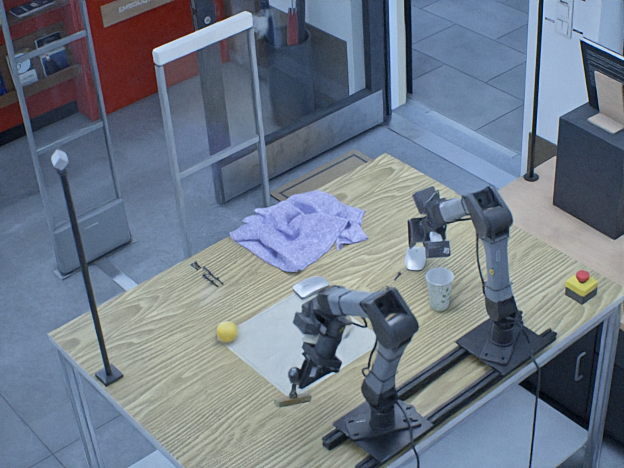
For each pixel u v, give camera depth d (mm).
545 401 4183
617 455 3943
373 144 5673
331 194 3808
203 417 3017
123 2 5825
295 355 3188
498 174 5385
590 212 4003
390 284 3411
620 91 3734
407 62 5961
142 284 3489
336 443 2897
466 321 3255
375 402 2828
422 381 3037
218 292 3434
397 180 3849
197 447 2932
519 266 3438
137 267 4998
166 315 3364
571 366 3924
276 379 3115
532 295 3326
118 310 3396
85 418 3534
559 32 4396
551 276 3389
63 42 4469
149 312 3380
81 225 4910
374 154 5600
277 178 5486
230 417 3011
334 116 5545
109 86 6017
